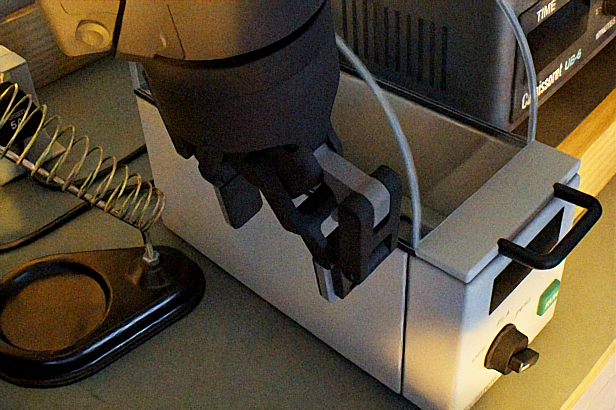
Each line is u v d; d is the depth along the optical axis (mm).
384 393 454
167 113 296
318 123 293
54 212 652
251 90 268
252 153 317
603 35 576
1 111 635
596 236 537
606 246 526
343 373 472
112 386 487
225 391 473
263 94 270
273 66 264
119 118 767
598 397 608
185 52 255
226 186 391
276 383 473
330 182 301
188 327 524
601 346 452
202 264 577
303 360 486
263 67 262
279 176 319
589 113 546
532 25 482
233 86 266
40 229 625
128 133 743
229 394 470
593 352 450
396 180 290
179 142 391
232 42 250
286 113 279
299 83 274
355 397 455
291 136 287
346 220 288
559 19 506
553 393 430
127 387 485
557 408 420
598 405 625
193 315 533
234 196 399
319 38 273
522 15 469
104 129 754
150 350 510
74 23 262
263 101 272
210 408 463
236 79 264
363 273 313
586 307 482
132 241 609
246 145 286
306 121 287
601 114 544
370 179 291
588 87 573
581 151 512
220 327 521
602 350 449
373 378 465
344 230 298
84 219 640
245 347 502
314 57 274
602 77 582
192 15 242
